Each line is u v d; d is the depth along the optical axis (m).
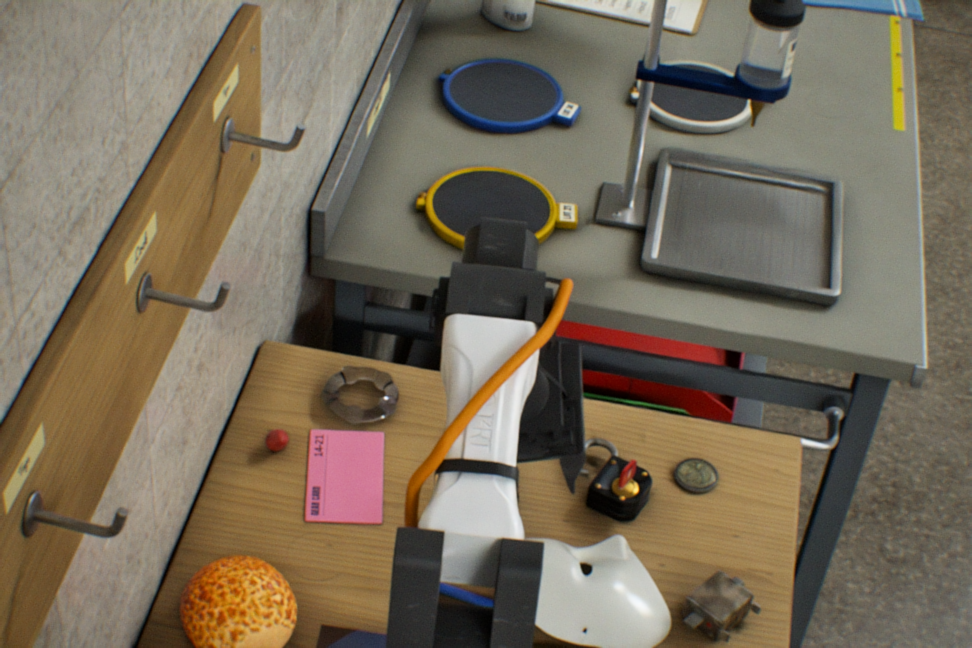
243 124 1.516
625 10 2.510
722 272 2.032
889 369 1.979
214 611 1.492
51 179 1.102
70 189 1.144
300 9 1.745
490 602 1.583
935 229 3.689
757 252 2.094
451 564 1.050
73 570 1.303
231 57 1.431
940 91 4.129
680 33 2.481
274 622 1.499
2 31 0.969
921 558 2.947
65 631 1.309
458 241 2.050
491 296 1.156
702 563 1.654
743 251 2.093
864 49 2.499
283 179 1.821
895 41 2.526
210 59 1.424
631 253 2.077
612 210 2.126
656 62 1.993
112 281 1.213
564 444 1.307
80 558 1.316
